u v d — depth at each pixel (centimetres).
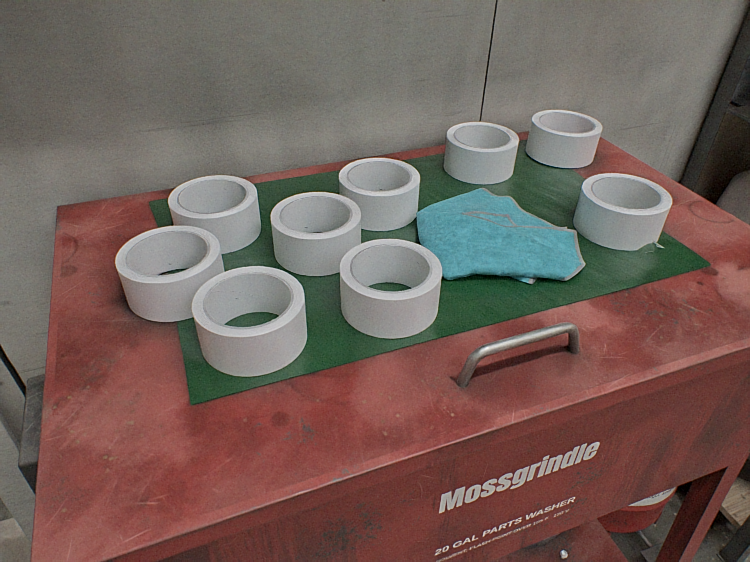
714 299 61.4
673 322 58.4
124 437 46.6
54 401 49.4
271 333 49.4
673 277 64.3
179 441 46.3
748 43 99.3
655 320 58.6
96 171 75.2
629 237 66.9
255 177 81.4
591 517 70.9
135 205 74.9
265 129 80.2
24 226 76.0
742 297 61.7
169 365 52.8
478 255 63.1
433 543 59.2
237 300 56.9
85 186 75.8
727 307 60.4
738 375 62.2
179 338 55.6
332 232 61.4
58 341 55.1
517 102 93.0
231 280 55.2
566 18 87.4
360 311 54.8
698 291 62.4
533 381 51.9
